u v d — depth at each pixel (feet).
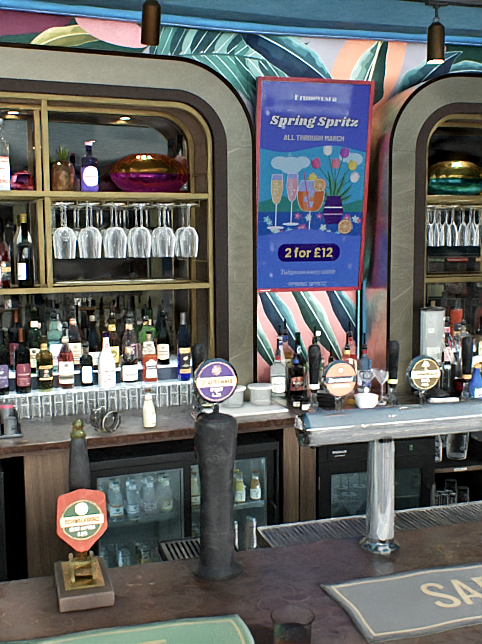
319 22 10.684
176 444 11.642
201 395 5.527
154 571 5.717
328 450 11.998
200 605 5.183
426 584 5.447
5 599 5.288
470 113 13.444
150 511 11.121
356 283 14.137
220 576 5.549
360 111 13.377
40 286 12.241
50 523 10.585
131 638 4.737
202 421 5.509
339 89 13.201
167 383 12.678
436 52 8.656
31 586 5.484
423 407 6.072
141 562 11.487
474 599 5.219
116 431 10.932
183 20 13.005
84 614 5.070
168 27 13.012
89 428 11.116
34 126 12.296
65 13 12.395
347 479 13.484
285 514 11.908
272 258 13.658
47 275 11.643
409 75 14.288
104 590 5.182
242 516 13.055
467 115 13.480
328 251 13.864
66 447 10.467
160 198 12.955
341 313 14.467
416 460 12.370
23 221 12.118
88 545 5.293
